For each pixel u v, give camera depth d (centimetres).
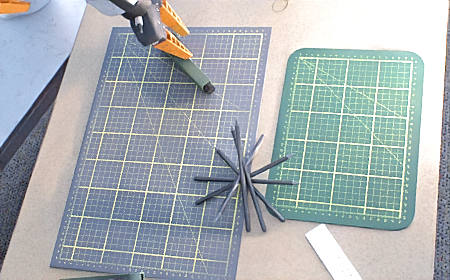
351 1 106.6
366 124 96.3
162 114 105.0
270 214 93.9
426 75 97.8
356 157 94.4
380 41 102.1
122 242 96.8
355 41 103.2
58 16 139.0
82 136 107.0
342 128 96.9
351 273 87.5
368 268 87.5
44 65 134.0
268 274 90.2
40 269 98.3
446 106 175.0
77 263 97.0
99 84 110.4
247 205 93.2
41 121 202.9
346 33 104.2
